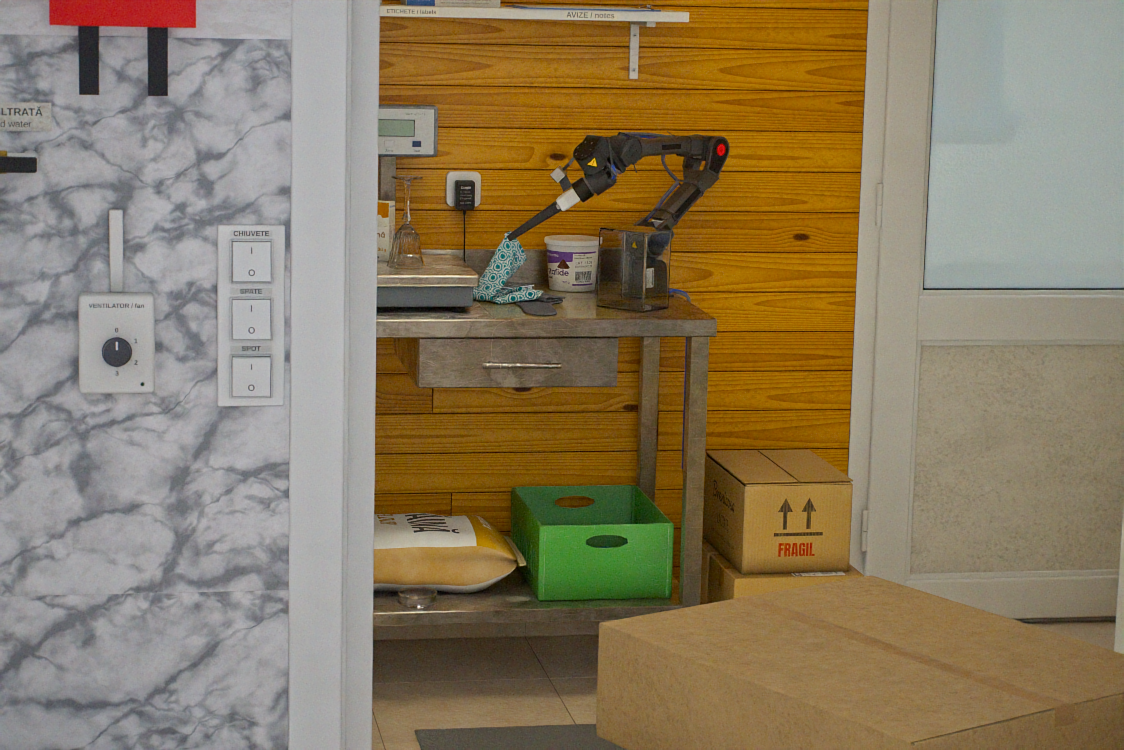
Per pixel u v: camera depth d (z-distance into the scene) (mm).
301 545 3037
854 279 5832
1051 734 2964
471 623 5237
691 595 5310
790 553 5388
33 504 2971
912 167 5790
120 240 2923
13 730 3014
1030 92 5836
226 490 3011
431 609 5232
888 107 5755
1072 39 5832
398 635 5776
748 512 5352
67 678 3015
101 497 2984
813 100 5738
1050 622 6081
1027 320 5909
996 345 5931
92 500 2983
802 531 5384
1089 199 5909
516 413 5740
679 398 5804
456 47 5566
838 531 5401
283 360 2987
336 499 3035
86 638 3011
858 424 5897
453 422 5715
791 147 5748
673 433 5816
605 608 5285
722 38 5674
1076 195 5902
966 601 6006
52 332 2940
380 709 5249
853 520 5937
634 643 3237
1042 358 5958
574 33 5610
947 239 5862
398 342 5479
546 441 5764
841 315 5841
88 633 3010
